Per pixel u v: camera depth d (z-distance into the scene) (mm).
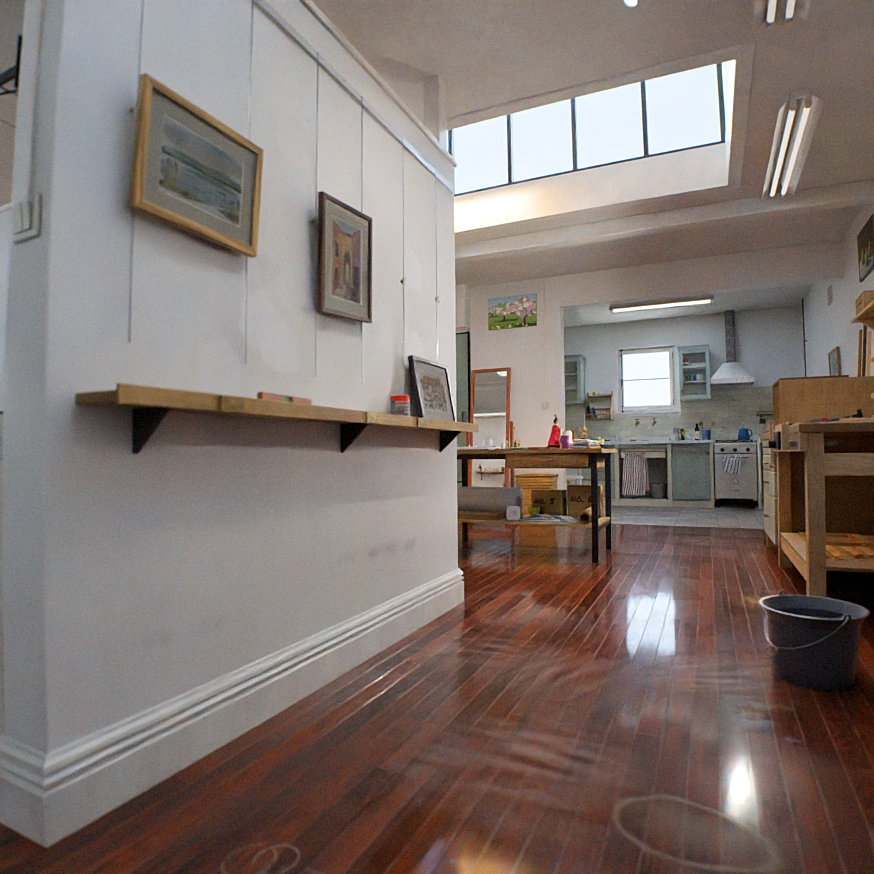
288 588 1712
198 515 1414
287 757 1376
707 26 2496
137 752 1211
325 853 1032
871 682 1743
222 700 1437
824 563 2499
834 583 3083
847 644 1691
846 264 4975
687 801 1173
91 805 1109
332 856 1023
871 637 2169
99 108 1184
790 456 3588
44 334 1087
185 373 1387
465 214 4903
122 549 1223
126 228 1245
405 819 1135
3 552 1131
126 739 1198
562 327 6271
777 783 1223
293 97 1773
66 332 1121
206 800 1193
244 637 1543
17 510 1112
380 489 2207
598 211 4545
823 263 5157
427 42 2623
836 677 1695
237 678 1494
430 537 2590
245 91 1581
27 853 1004
